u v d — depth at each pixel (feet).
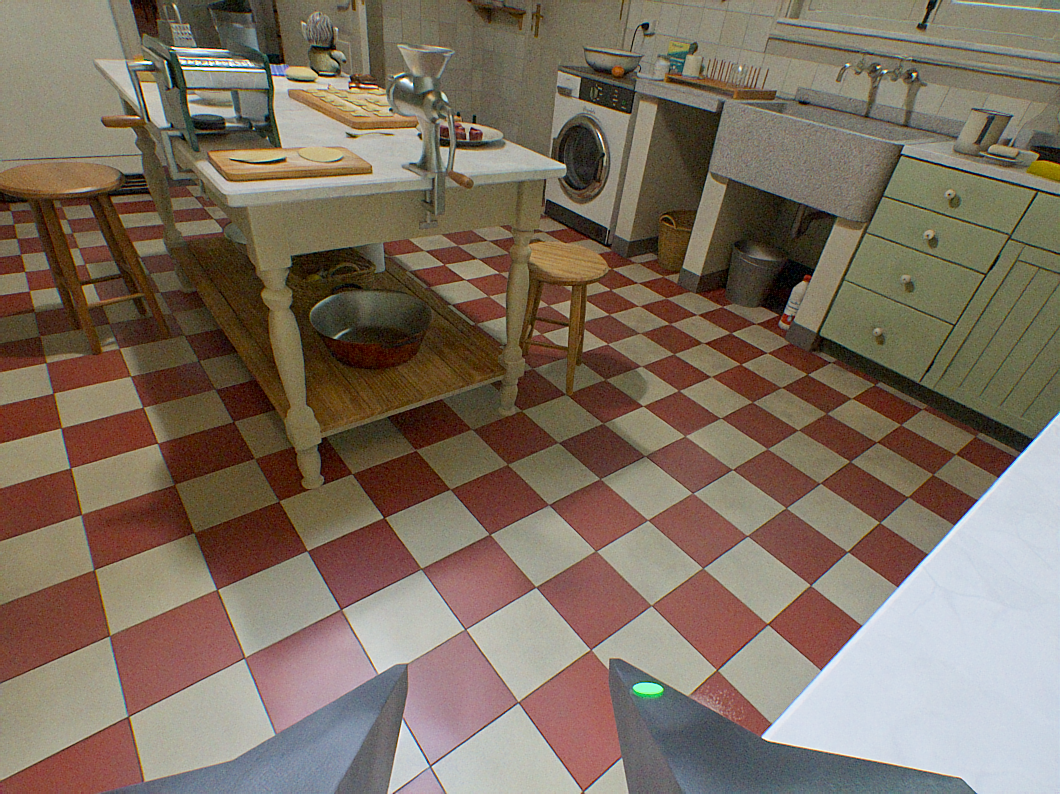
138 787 0.238
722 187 8.603
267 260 3.750
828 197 7.326
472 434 5.950
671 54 9.896
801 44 8.911
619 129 9.723
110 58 8.944
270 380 5.219
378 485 5.208
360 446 5.602
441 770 3.396
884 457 6.468
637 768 0.317
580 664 4.038
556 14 12.532
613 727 3.713
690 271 9.537
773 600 4.681
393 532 4.792
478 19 14.283
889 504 5.822
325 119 5.061
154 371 6.187
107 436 5.311
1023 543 1.474
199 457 5.230
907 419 7.181
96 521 4.536
